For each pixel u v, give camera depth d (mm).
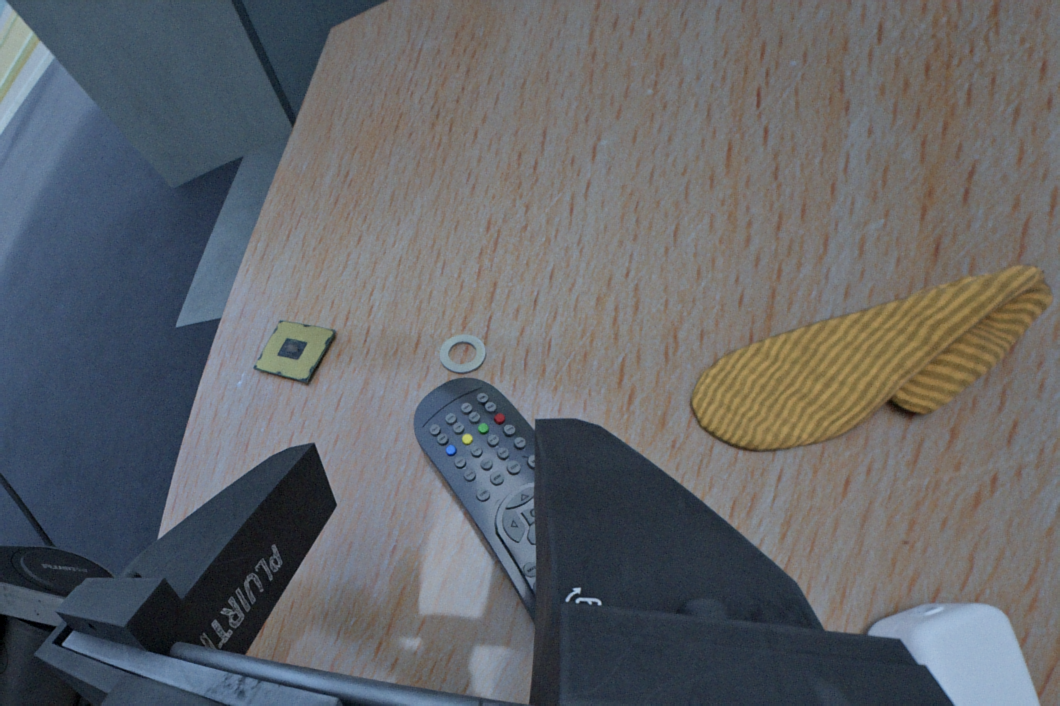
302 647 242
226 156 1183
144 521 1426
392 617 213
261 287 250
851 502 91
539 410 166
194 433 284
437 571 200
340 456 225
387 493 212
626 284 133
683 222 112
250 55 740
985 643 55
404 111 178
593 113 121
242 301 260
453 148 166
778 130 79
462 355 184
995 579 61
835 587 97
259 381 253
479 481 171
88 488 1636
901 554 81
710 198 103
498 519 167
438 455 181
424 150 176
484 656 188
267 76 807
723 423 116
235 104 927
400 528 209
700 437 126
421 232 186
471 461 172
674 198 111
